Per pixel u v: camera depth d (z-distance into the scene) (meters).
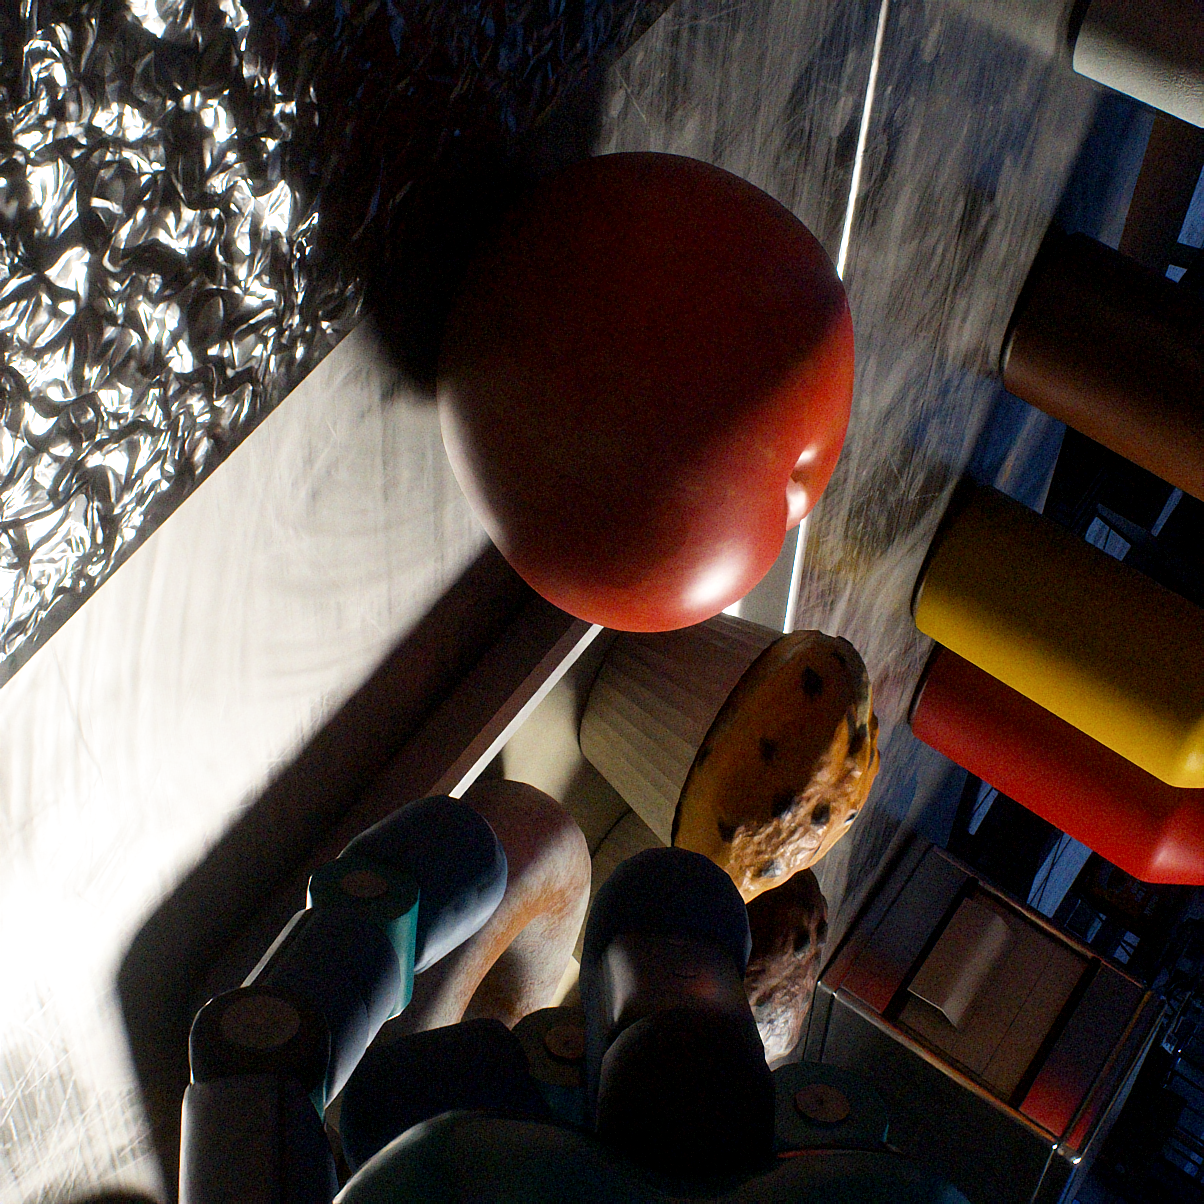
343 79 0.348
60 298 0.311
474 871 0.264
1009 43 0.644
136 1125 0.461
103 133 0.303
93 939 0.407
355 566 0.430
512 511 0.393
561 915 0.525
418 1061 0.226
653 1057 0.176
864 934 1.072
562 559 0.393
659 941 0.209
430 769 0.479
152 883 0.417
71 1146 0.438
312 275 0.367
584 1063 0.228
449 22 0.368
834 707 0.541
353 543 0.425
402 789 0.476
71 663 0.358
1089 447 5.653
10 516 0.325
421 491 0.441
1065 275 0.789
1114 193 0.848
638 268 0.378
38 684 0.352
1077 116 0.748
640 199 0.385
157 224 0.323
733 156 0.502
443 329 0.407
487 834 0.268
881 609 0.827
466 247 0.410
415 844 0.261
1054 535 0.847
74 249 0.309
